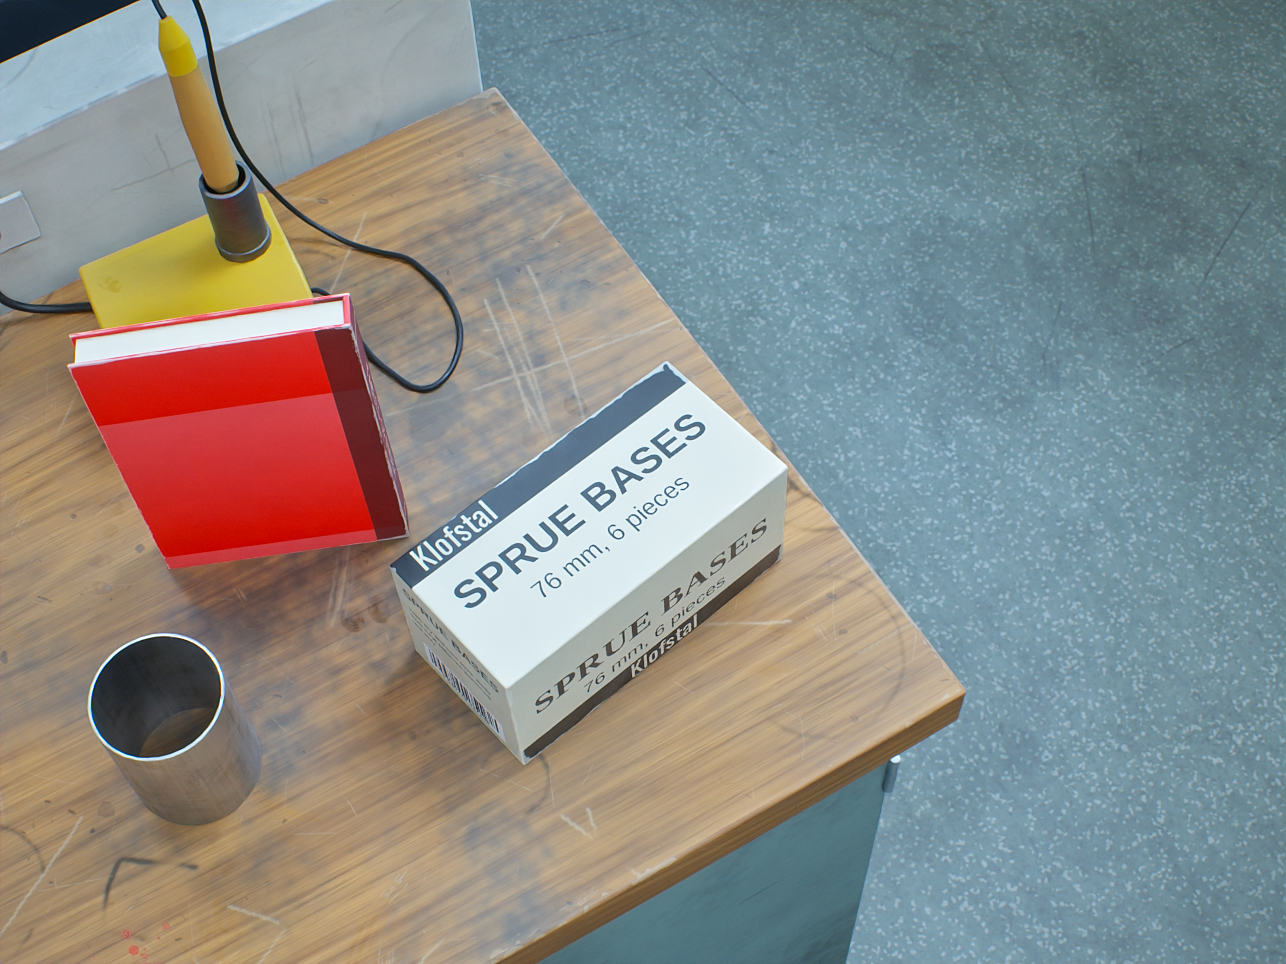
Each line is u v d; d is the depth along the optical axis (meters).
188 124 1.019
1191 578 2.067
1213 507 2.118
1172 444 2.168
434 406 1.127
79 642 1.043
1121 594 2.059
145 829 0.978
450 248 1.196
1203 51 2.536
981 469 2.157
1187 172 2.408
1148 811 1.913
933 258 2.334
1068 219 2.366
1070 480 2.145
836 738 0.997
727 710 1.008
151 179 1.181
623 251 1.190
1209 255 2.327
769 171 2.424
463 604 0.935
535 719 0.960
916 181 2.408
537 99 2.512
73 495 1.099
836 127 2.465
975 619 2.048
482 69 2.548
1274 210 2.368
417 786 0.989
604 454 0.983
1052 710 1.983
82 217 1.172
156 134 1.153
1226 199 2.380
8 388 1.146
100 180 1.156
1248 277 2.306
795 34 2.568
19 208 1.124
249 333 0.901
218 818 0.979
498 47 2.572
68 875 0.964
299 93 1.196
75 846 0.973
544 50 2.565
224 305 1.082
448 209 1.215
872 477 2.155
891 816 1.922
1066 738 1.964
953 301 2.295
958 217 2.371
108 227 1.192
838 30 2.571
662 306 1.163
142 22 1.143
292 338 0.899
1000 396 2.213
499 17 2.607
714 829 0.970
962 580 2.076
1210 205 2.375
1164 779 1.933
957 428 2.190
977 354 2.249
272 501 1.022
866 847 1.239
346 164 1.241
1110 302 2.288
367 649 1.036
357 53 1.197
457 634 0.926
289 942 0.941
